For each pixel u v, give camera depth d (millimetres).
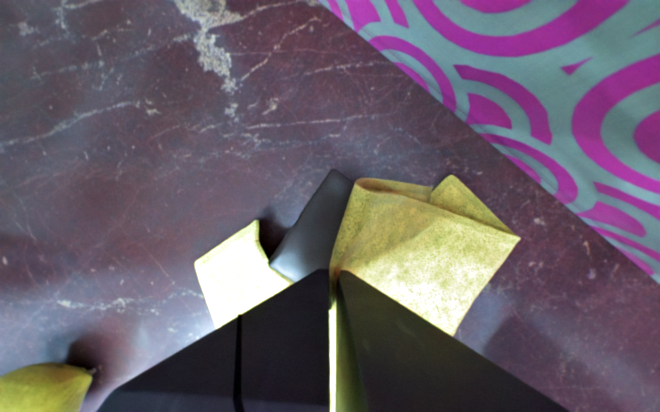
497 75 103
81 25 161
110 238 175
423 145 151
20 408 144
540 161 130
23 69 167
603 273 150
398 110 150
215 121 160
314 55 151
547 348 158
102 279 178
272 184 161
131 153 167
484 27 90
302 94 154
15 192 177
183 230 169
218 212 166
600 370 156
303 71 152
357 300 65
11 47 166
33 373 159
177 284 174
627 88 74
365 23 135
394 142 152
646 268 144
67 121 168
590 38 70
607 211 126
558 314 155
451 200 151
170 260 173
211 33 155
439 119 149
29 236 180
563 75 84
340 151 156
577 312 154
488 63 101
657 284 148
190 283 173
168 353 180
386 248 127
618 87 76
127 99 163
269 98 156
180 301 175
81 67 164
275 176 160
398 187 121
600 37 69
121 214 172
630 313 151
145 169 167
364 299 67
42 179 174
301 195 160
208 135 161
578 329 155
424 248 139
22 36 165
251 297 165
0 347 192
